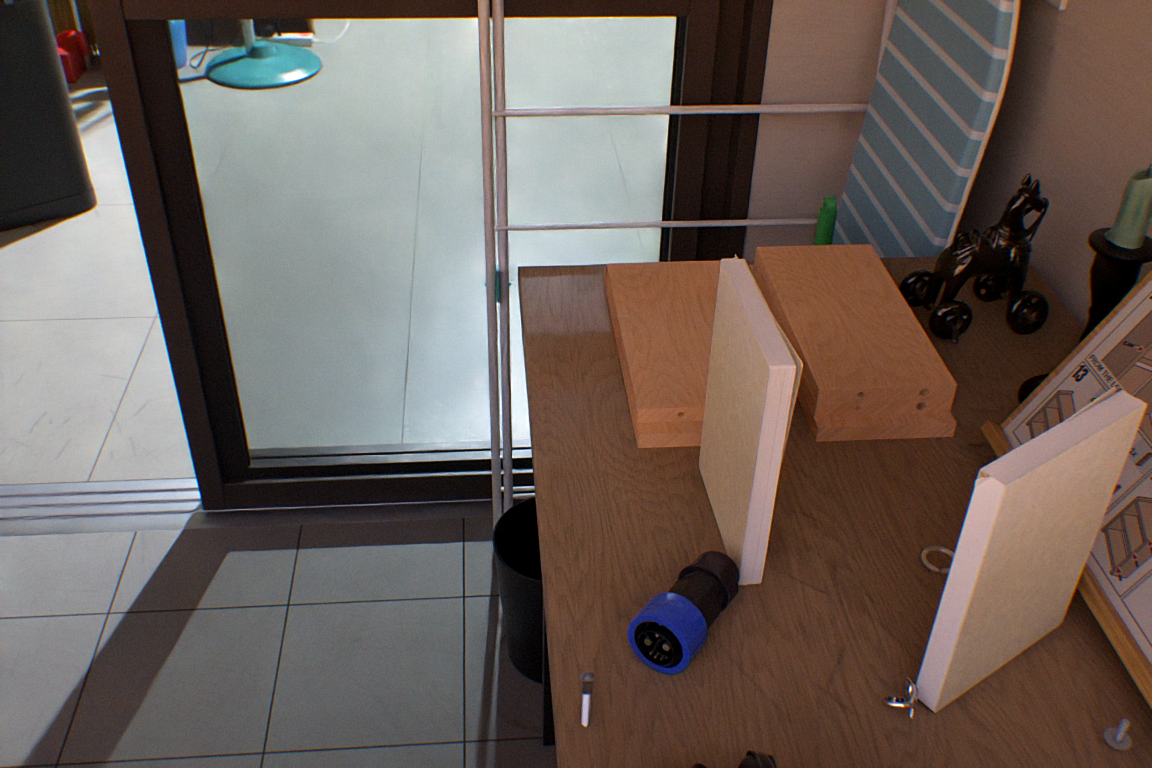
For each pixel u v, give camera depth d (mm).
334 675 1810
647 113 1645
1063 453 693
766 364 770
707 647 833
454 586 1975
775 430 795
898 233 1446
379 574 1996
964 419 1068
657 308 1160
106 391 2425
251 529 2083
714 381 925
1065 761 758
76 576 1977
